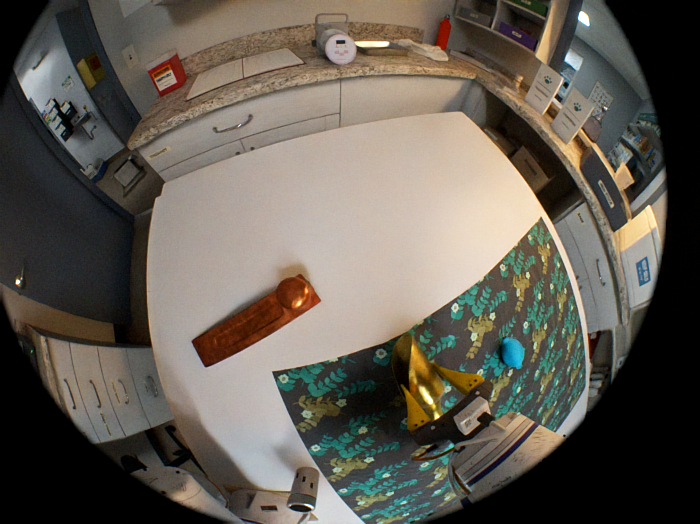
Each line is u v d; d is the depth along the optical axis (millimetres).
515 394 128
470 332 268
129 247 1047
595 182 212
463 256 367
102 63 299
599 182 192
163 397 393
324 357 276
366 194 469
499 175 498
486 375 197
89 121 1133
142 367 421
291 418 195
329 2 575
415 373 194
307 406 214
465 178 491
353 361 268
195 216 445
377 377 246
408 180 490
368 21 694
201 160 610
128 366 338
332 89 578
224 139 585
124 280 861
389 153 546
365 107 683
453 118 670
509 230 388
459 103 801
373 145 565
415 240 398
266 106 550
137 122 642
